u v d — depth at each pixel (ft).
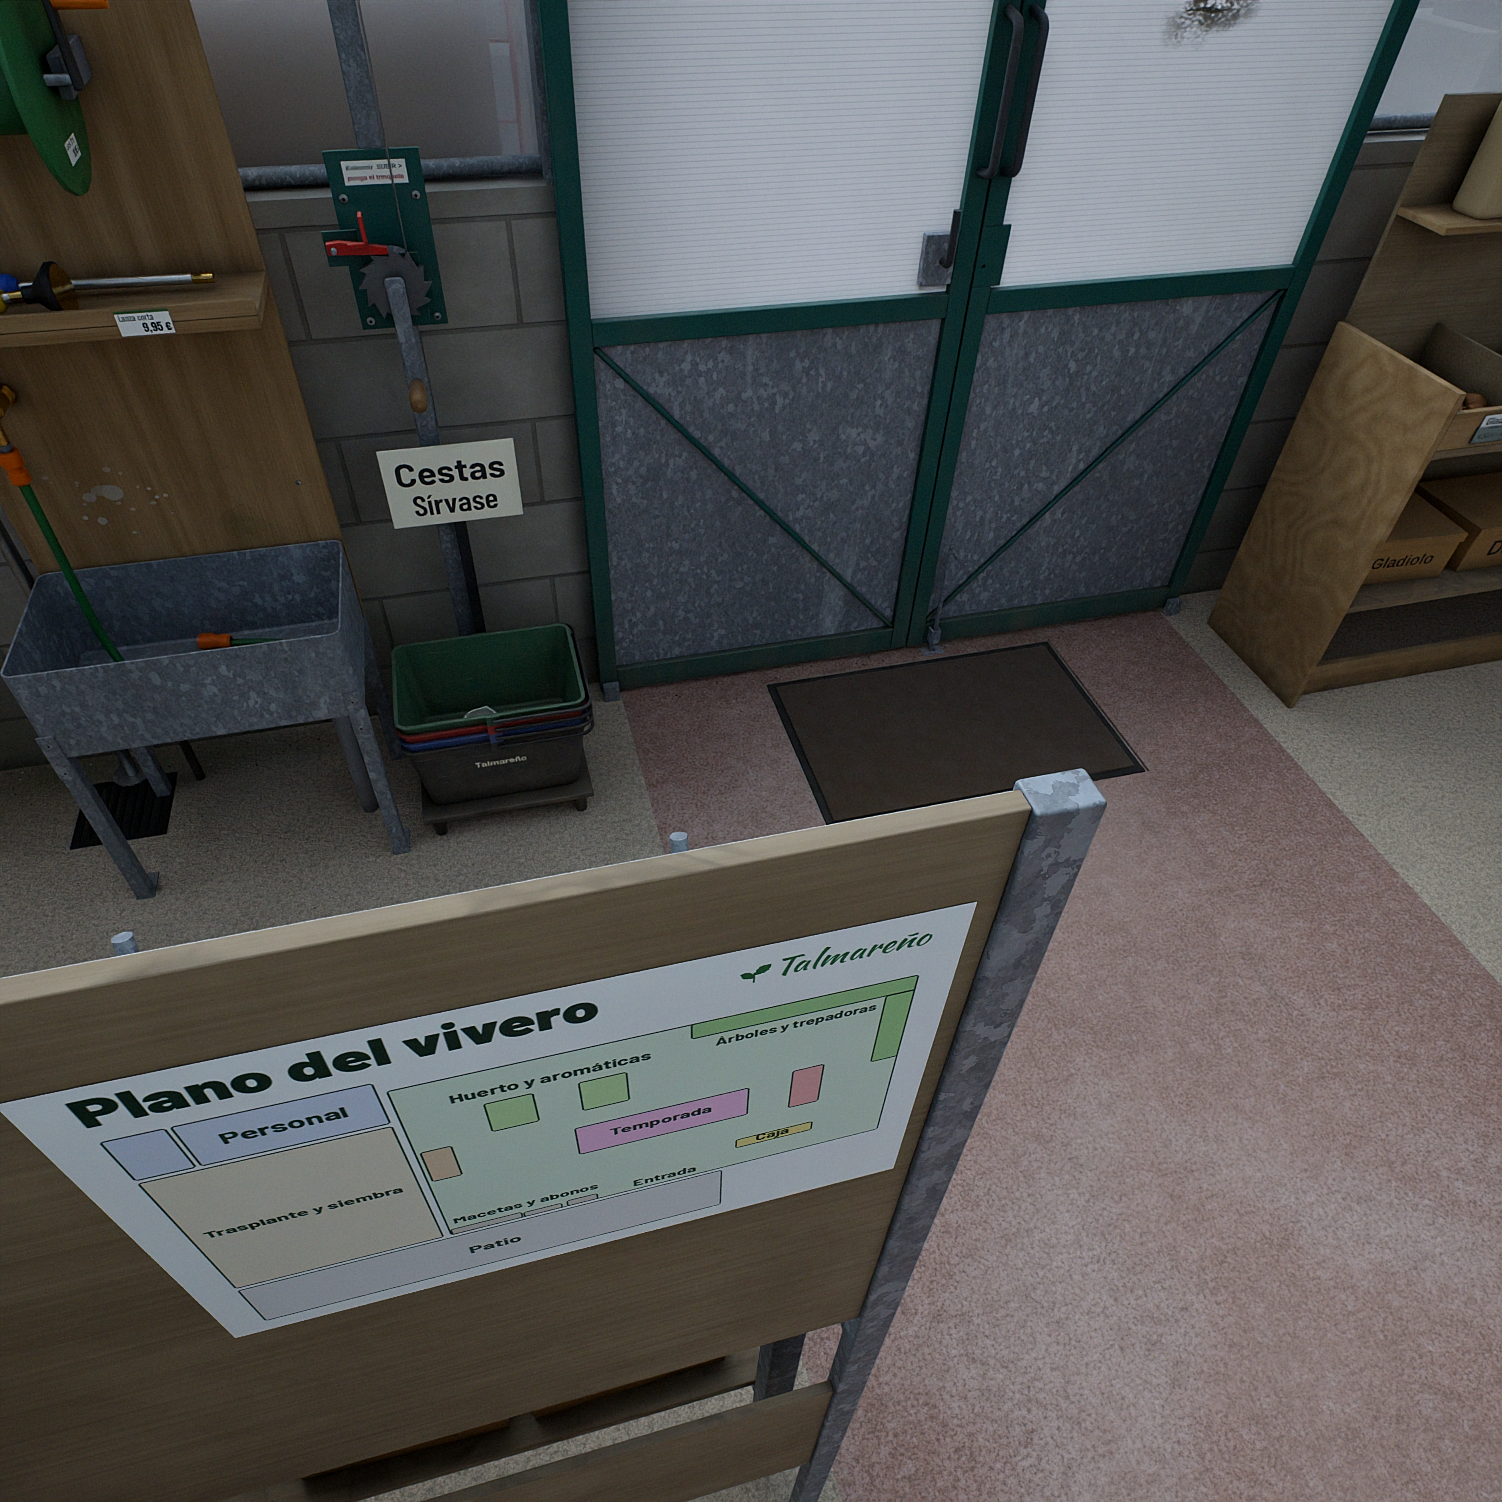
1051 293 7.222
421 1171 1.478
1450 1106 6.245
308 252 6.043
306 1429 2.119
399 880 7.294
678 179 6.155
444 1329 1.931
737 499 7.798
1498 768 8.375
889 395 7.516
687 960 1.281
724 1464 3.409
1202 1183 5.871
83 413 5.841
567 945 1.195
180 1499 2.223
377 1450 2.340
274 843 7.511
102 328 5.001
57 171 4.379
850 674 9.064
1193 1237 5.655
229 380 5.919
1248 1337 5.302
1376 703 8.923
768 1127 1.675
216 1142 1.289
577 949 1.205
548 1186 1.618
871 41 5.911
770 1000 1.396
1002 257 6.946
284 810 7.744
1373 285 7.512
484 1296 1.869
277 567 6.776
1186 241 7.283
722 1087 1.536
